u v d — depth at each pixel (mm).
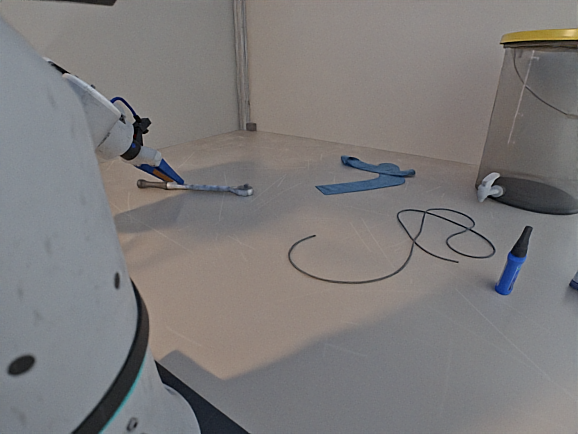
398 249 562
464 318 409
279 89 1372
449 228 638
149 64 1058
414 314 415
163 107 1148
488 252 557
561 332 387
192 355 351
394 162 1066
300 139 1361
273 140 1334
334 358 351
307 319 405
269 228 626
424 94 1064
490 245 579
